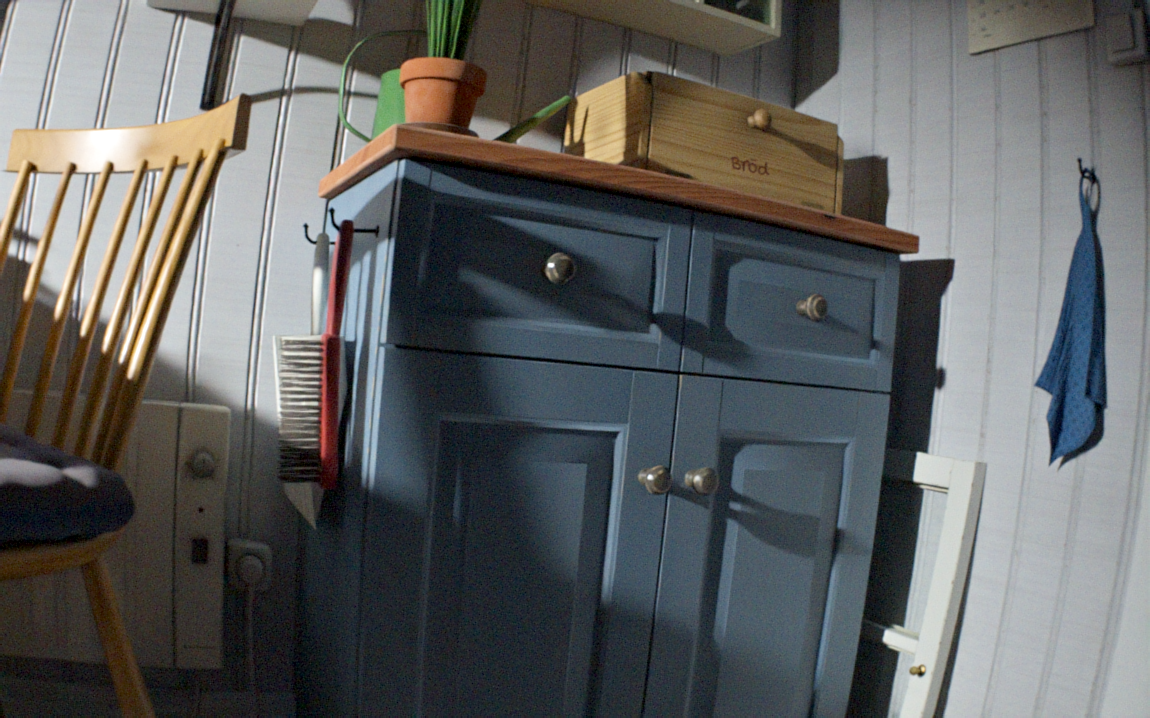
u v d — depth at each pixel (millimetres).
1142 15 948
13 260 1093
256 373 1261
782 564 1174
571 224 1029
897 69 1403
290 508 1286
